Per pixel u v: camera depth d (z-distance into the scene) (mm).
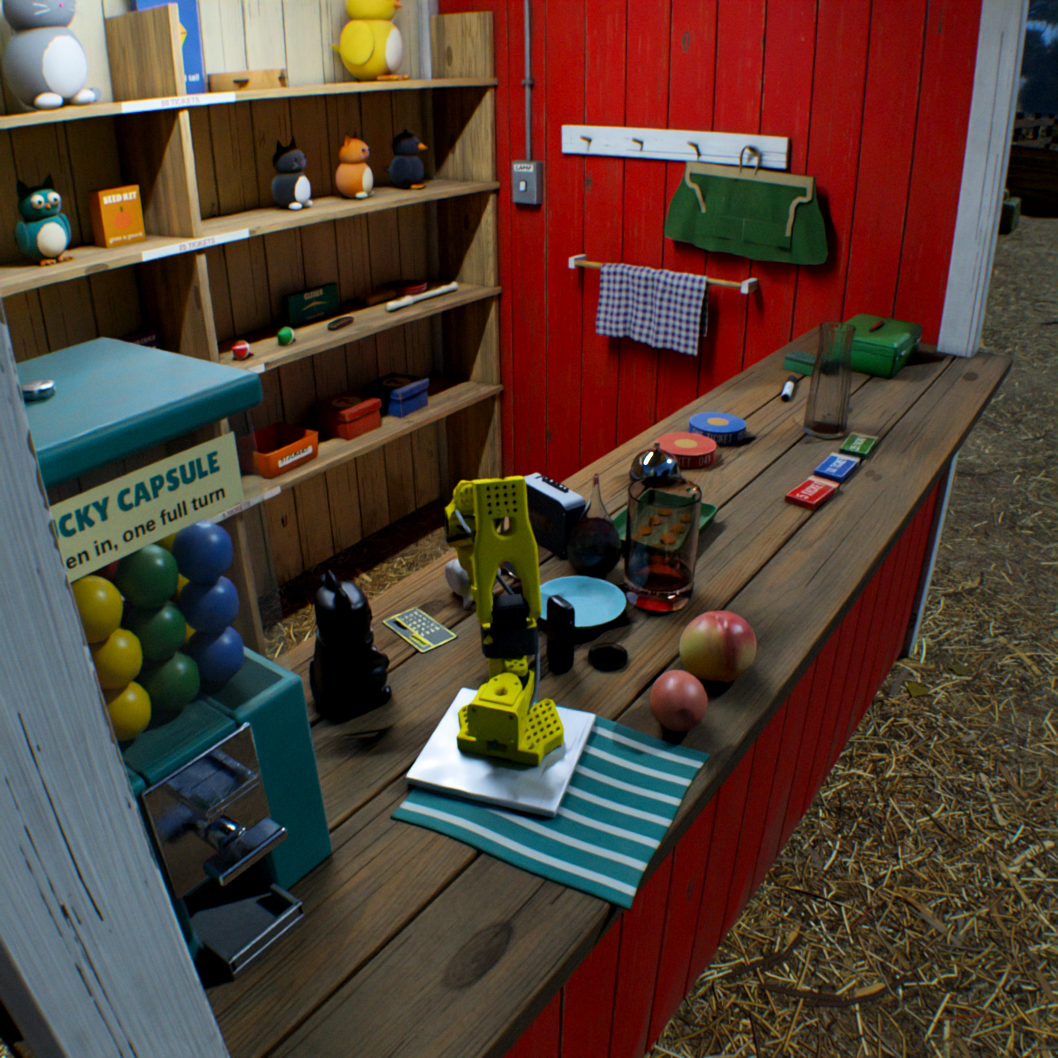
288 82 2376
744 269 2455
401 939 718
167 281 2128
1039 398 4580
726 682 1002
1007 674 2468
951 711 2336
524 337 3006
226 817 660
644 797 858
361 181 2450
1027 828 1946
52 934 396
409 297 2727
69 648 370
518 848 804
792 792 1796
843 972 1650
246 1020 647
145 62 1868
